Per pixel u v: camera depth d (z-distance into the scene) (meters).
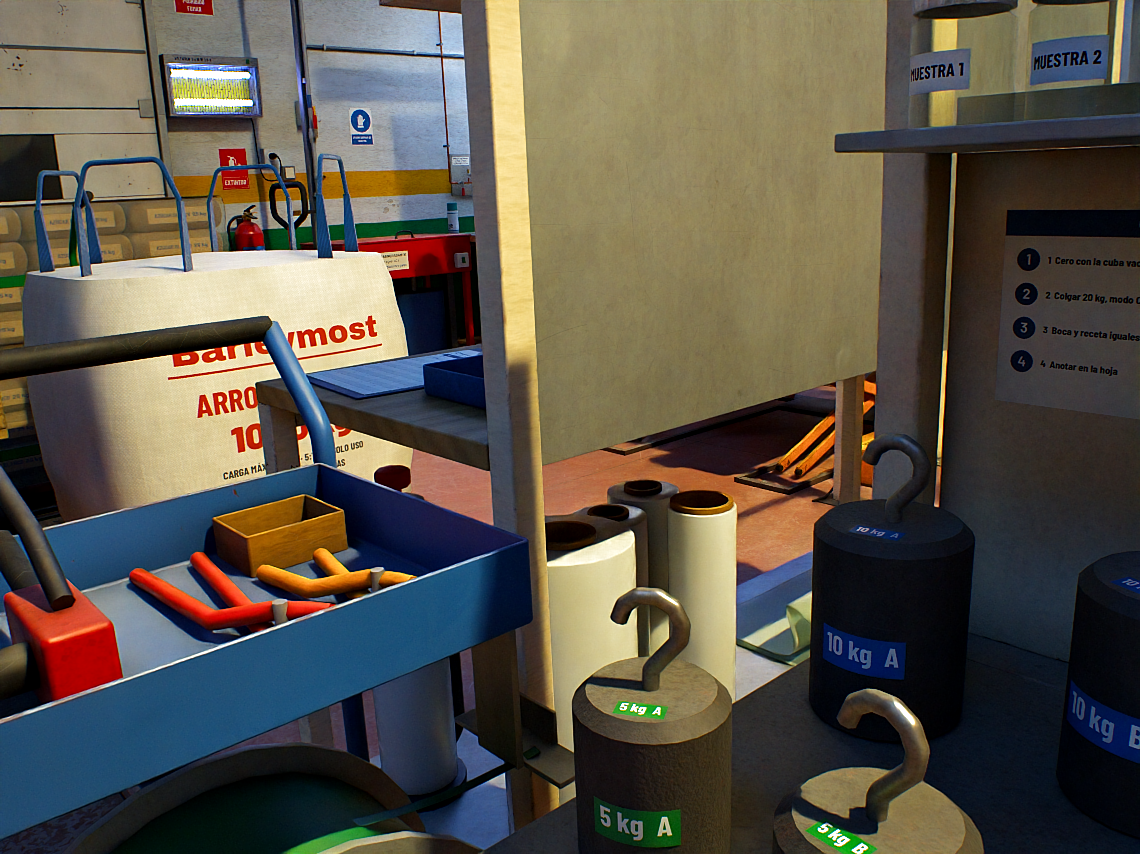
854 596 0.644
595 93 0.977
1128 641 0.529
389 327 2.855
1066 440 0.721
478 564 0.710
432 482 3.909
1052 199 0.694
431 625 0.689
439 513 0.828
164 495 2.475
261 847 0.748
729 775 0.530
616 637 1.208
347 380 1.349
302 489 0.975
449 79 5.891
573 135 0.966
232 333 1.003
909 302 0.748
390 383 1.313
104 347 0.919
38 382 2.759
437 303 5.568
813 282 1.288
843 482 2.515
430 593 0.684
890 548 0.628
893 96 0.723
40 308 2.665
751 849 0.559
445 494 3.745
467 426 1.068
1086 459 0.712
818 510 3.378
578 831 0.550
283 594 0.823
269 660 0.606
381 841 0.732
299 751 0.883
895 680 0.645
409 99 5.727
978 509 0.785
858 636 0.648
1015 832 0.561
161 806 0.799
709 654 1.358
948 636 0.642
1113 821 0.553
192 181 4.946
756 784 0.621
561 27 0.934
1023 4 1.581
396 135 5.707
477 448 1.001
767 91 1.161
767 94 1.162
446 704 1.492
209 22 4.869
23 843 1.739
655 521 1.549
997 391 0.753
